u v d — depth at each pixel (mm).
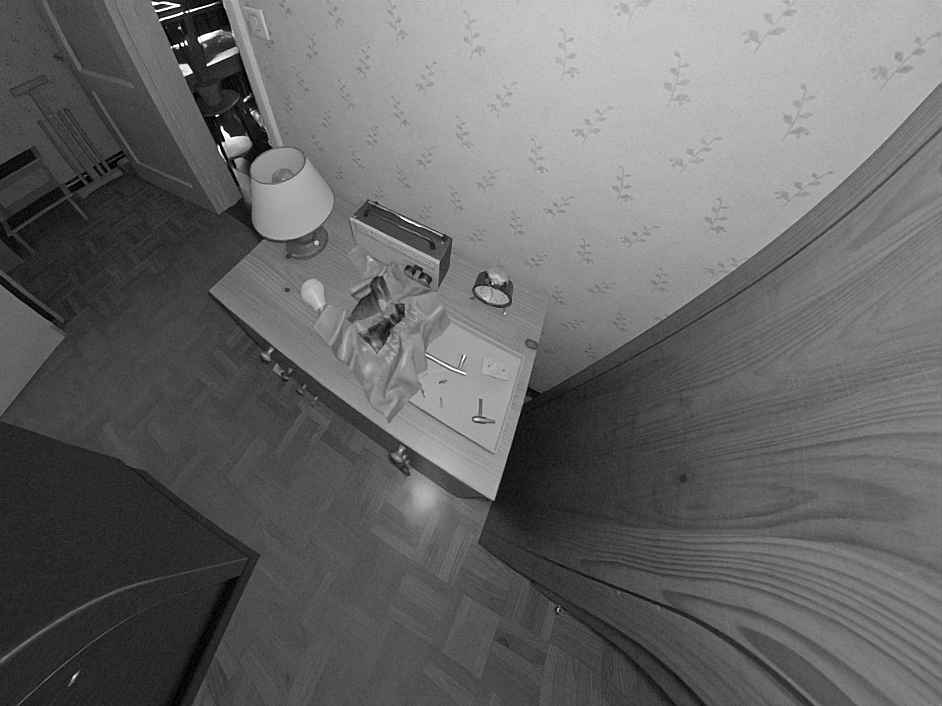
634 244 601
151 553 498
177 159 1672
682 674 216
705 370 420
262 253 864
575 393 800
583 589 387
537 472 772
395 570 813
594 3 421
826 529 183
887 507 162
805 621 173
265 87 936
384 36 623
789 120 373
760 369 332
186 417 1102
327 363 656
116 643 390
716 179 461
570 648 652
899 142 261
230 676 591
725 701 191
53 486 490
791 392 279
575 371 975
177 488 918
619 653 637
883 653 150
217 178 1831
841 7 289
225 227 1850
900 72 282
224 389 1198
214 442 1050
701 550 269
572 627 688
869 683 152
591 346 856
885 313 219
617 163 530
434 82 625
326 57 736
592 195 589
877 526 163
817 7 302
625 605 306
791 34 328
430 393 617
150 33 1296
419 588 778
